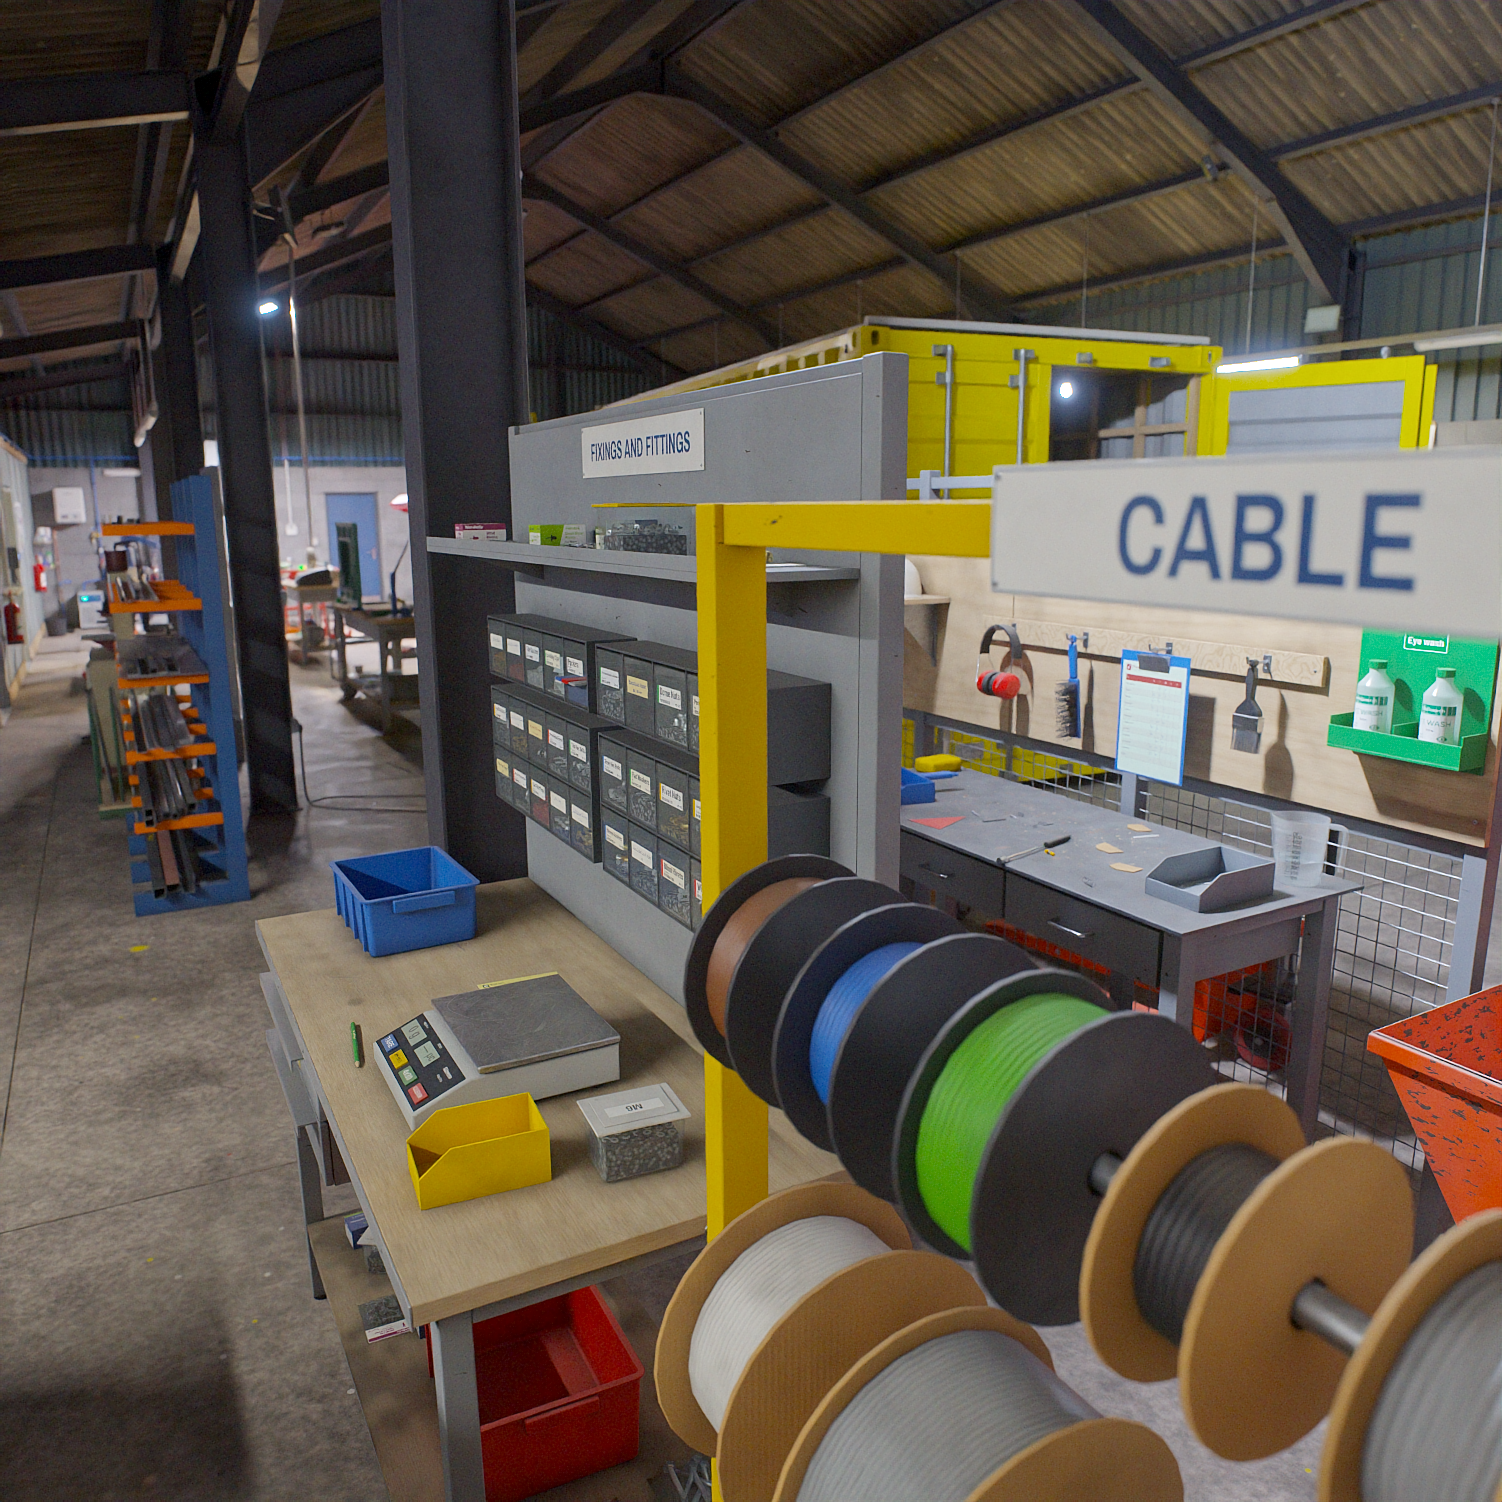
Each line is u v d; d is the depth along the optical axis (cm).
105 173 826.0
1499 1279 56.0
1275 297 1163.5
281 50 625.2
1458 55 823.9
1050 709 347.9
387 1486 187.2
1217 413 700.9
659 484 188.9
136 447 1832.5
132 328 1392.4
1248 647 282.8
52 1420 225.0
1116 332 679.1
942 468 654.7
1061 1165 77.1
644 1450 194.0
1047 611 344.6
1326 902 263.5
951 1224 80.4
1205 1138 70.3
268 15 454.7
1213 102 970.6
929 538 86.0
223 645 508.8
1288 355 991.7
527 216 1782.2
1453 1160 200.0
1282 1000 359.3
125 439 1823.2
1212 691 295.4
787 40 1114.4
